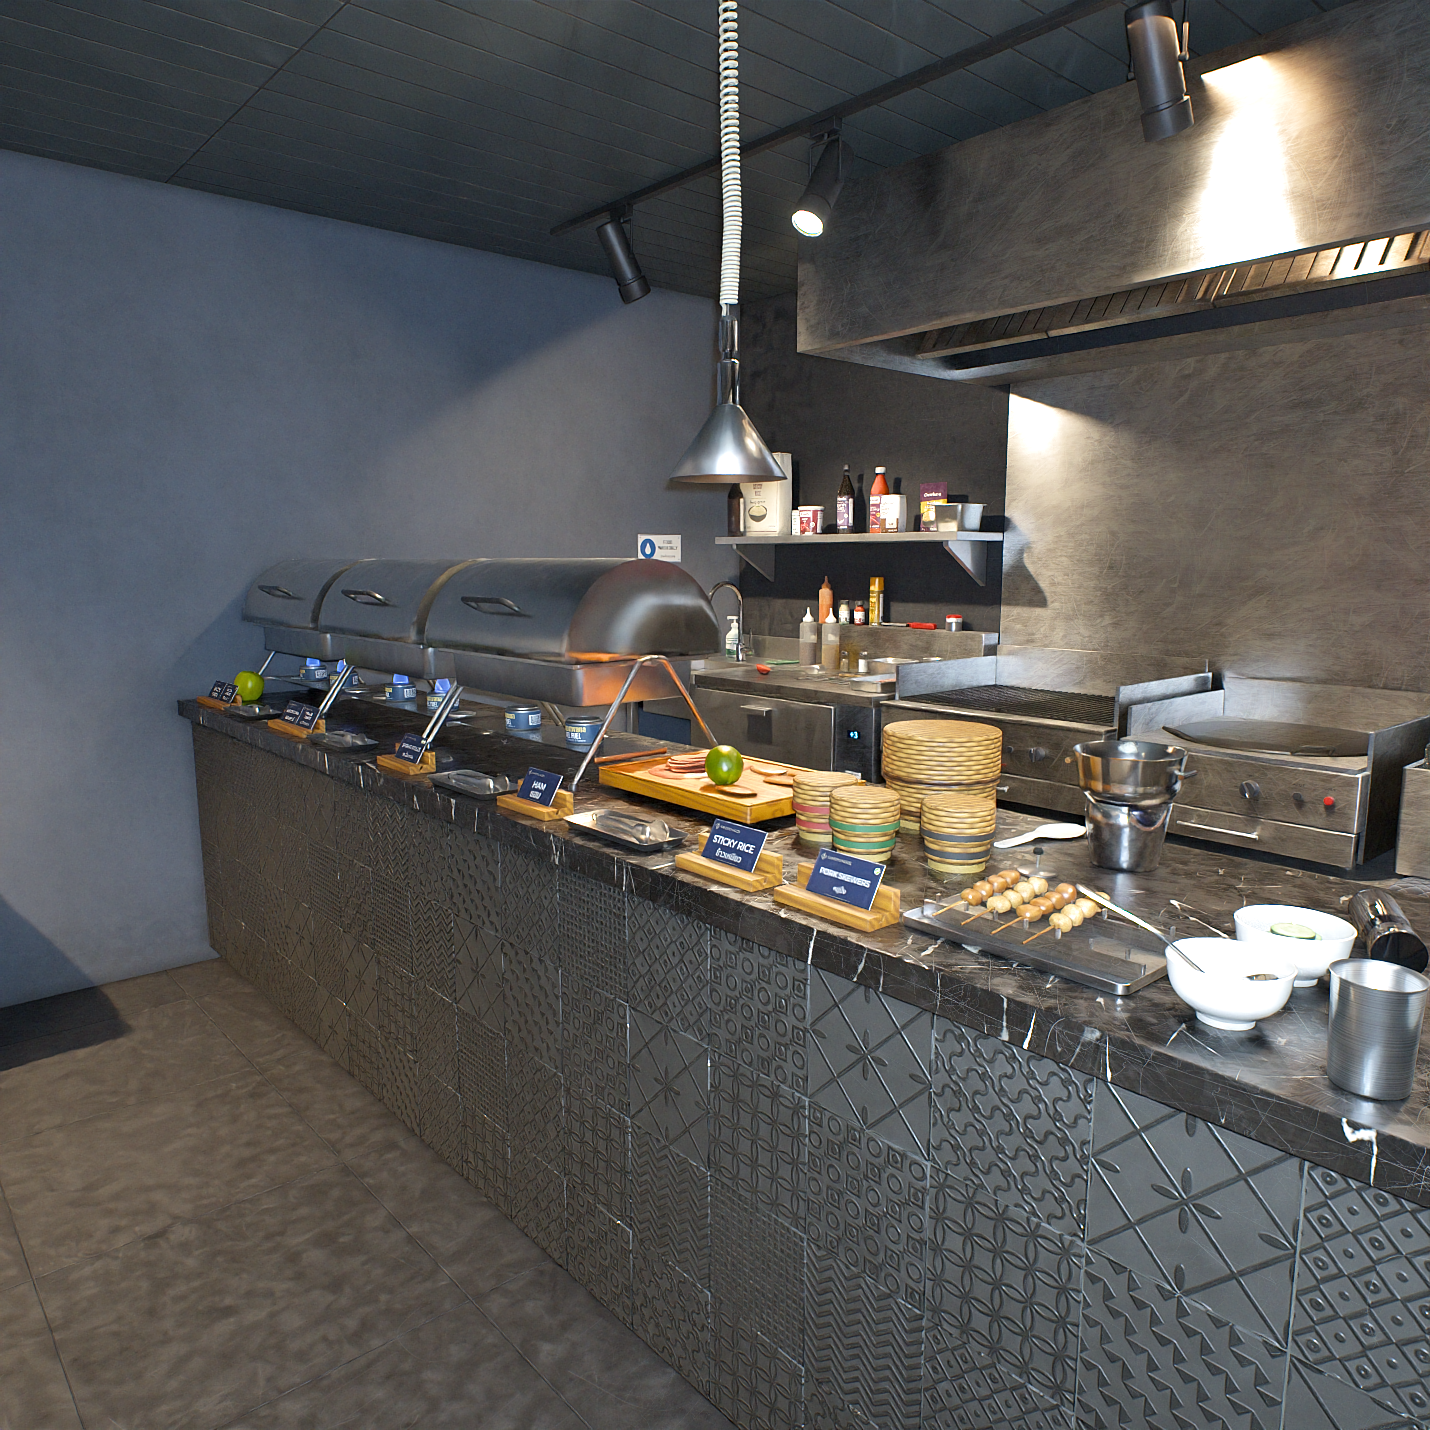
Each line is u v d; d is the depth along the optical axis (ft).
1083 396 11.817
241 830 10.366
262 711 10.118
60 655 10.547
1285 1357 3.126
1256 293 8.953
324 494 12.076
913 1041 4.089
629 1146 5.690
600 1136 5.899
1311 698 10.176
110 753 10.943
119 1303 6.365
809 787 5.557
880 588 14.072
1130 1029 3.370
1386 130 6.637
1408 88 6.528
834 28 7.561
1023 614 12.679
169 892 11.479
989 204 8.794
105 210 10.359
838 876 4.533
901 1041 4.136
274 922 9.883
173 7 7.267
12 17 7.400
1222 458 10.754
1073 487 12.021
